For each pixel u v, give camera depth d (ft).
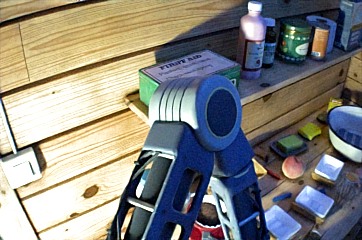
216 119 1.318
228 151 1.458
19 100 1.973
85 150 2.515
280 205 3.314
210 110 1.294
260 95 2.642
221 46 2.907
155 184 1.275
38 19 1.807
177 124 1.306
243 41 2.616
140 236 1.199
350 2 3.176
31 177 2.171
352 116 4.377
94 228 3.007
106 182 2.821
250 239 1.711
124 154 2.799
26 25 1.775
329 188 3.499
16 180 2.131
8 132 1.990
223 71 2.342
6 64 1.804
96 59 2.205
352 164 3.832
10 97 1.920
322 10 3.786
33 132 2.147
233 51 3.037
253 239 1.719
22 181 2.134
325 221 3.100
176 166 1.226
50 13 1.843
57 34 1.937
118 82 2.414
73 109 2.276
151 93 2.280
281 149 3.998
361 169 3.615
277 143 4.057
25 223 2.396
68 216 2.721
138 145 2.853
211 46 2.830
